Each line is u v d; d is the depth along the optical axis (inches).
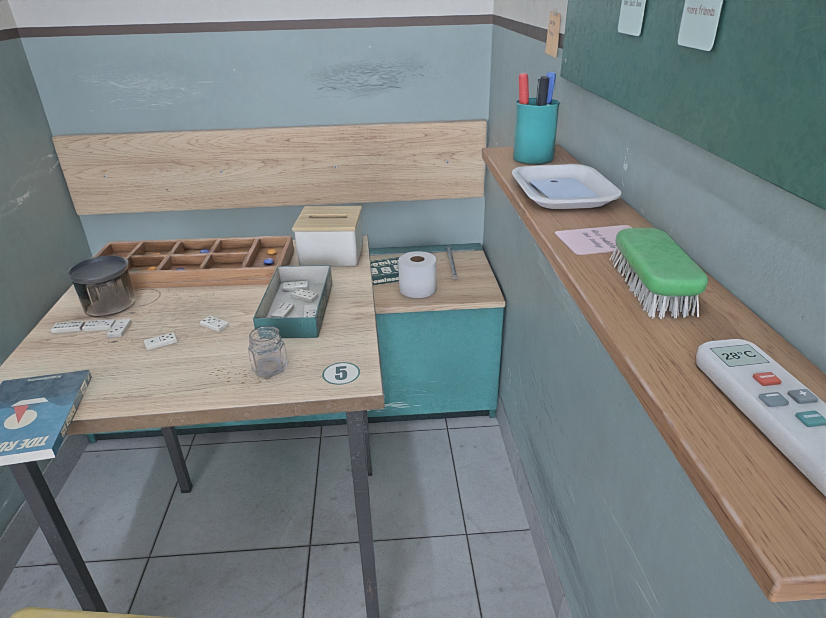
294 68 64.95
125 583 54.05
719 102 21.94
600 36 32.88
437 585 53.19
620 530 35.42
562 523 47.60
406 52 64.92
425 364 67.36
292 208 73.13
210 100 66.02
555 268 26.04
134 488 64.22
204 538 58.24
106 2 60.49
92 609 41.12
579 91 38.42
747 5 20.03
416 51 64.94
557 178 34.43
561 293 44.60
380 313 62.81
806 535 12.86
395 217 74.70
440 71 66.18
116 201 69.85
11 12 60.24
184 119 66.86
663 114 26.22
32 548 57.64
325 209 48.89
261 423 70.08
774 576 12.07
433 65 65.80
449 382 68.93
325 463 66.91
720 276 23.55
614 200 32.00
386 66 65.51
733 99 21.08
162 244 49.22
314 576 54.27
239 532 58.78
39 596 53.08
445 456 67.46
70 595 53.11
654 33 26.65
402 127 67.81
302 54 64.28
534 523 56.21
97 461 67.98
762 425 15.45
